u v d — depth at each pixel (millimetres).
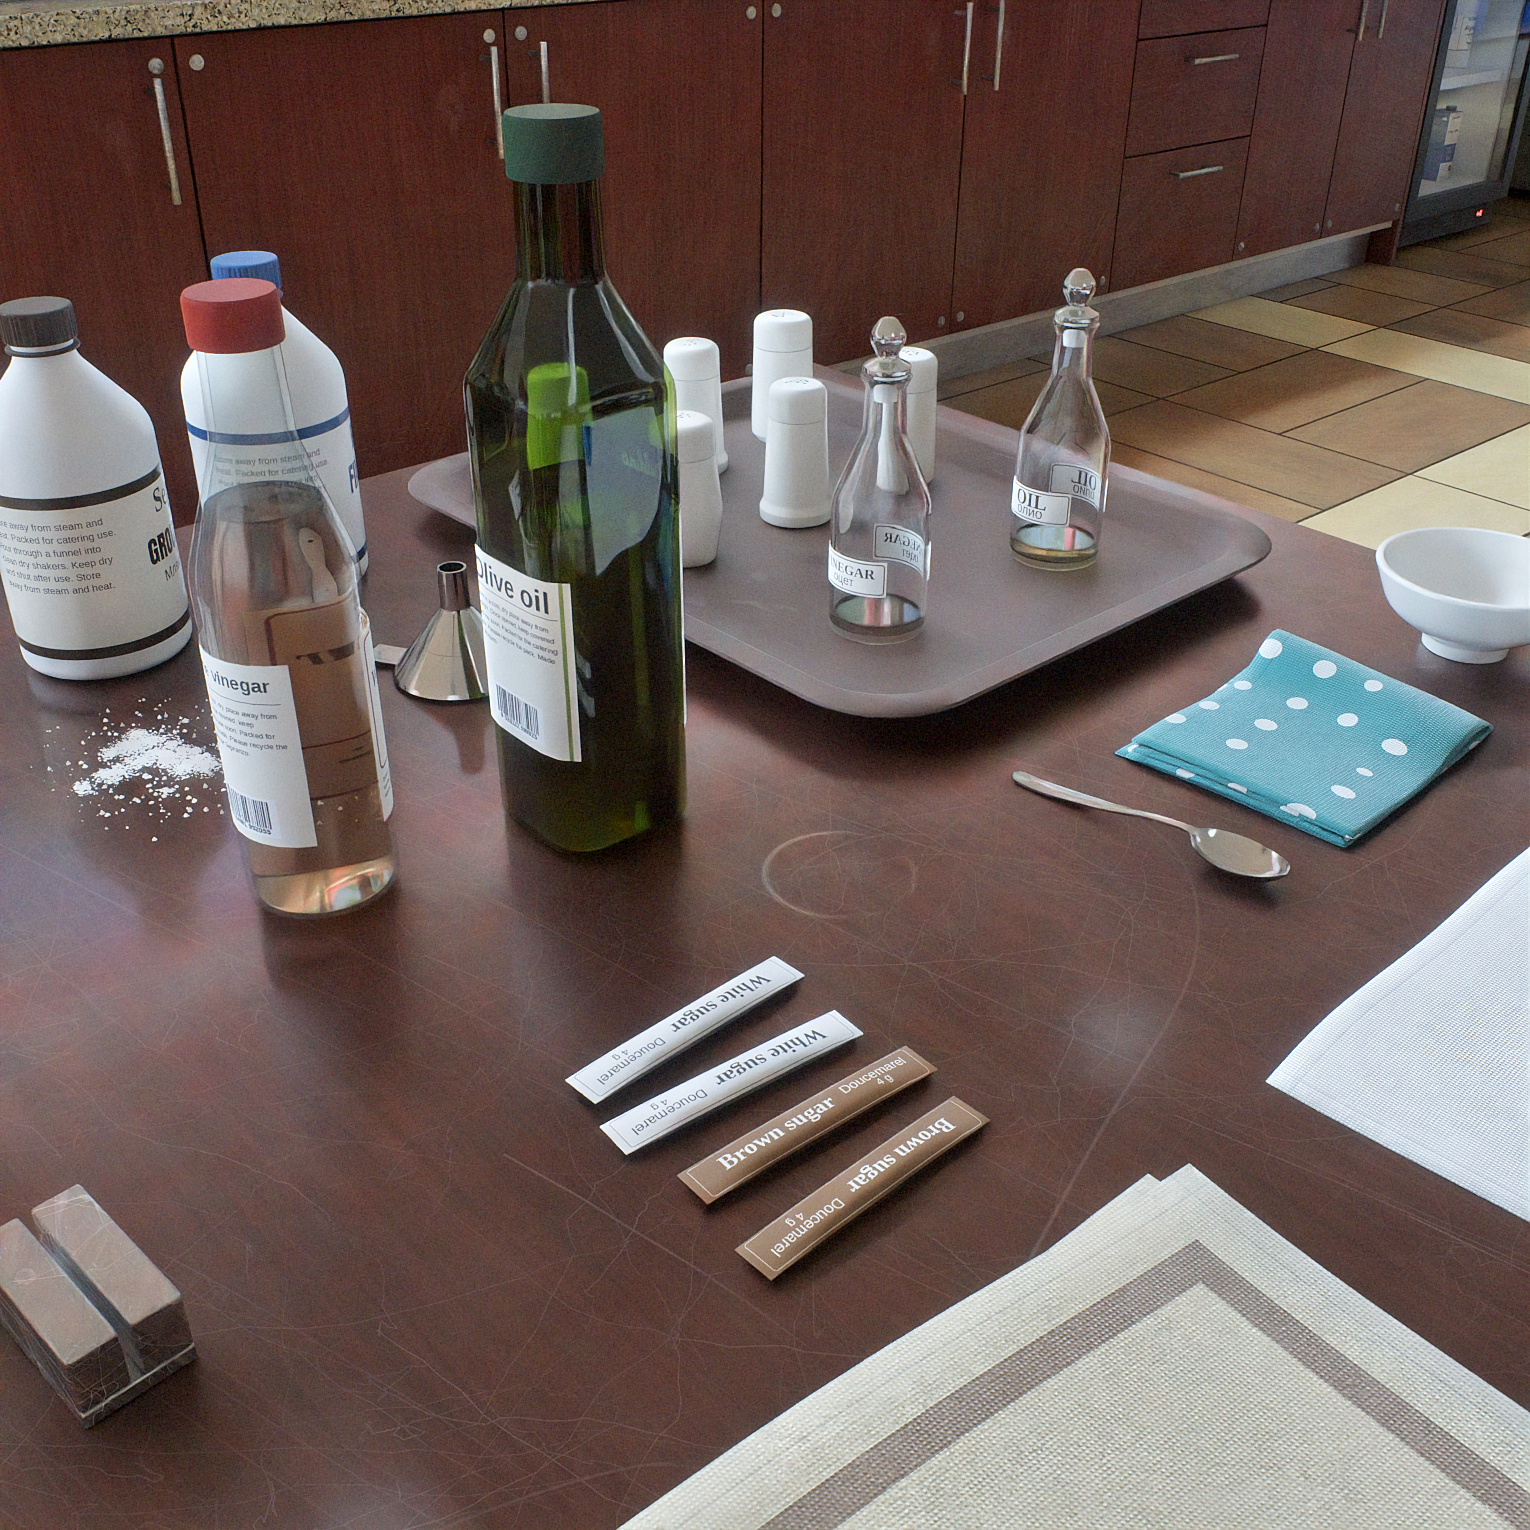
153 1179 551
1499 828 739
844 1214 530
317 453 905
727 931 672
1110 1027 620
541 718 684
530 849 724
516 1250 525
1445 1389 445
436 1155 561
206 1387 479
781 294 3227
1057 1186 549
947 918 680
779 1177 553
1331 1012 628
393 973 648
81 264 2330
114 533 825
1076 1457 427
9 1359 488
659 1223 535
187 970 649
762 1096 587
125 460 817
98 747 801
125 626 848
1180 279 4111
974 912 684
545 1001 633
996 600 941
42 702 841
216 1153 562
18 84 2185
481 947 663
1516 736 812
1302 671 837
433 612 933
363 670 640
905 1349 455
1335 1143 567
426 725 820
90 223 2316
